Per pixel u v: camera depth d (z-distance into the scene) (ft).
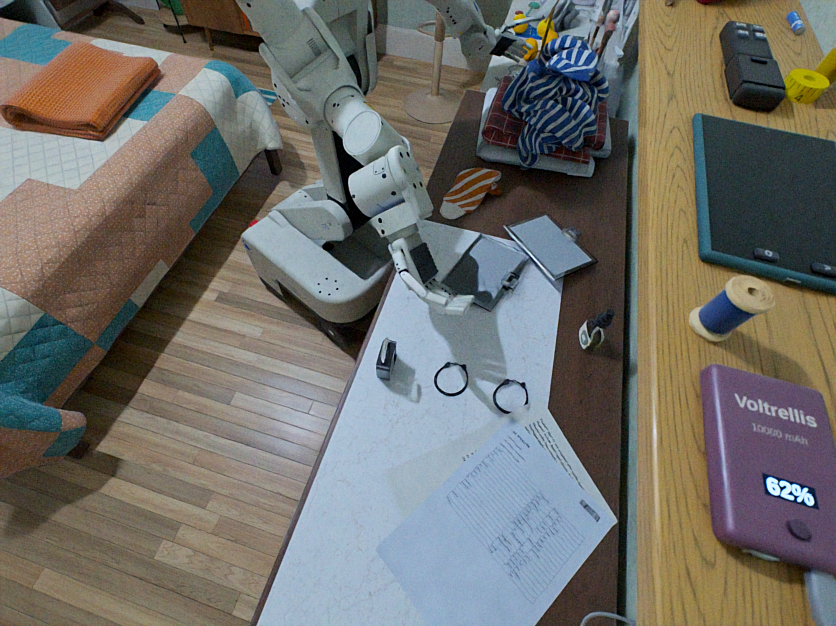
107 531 4.356
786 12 1.764
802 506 0.678
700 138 1.232
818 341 0.907
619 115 4.505
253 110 5.985
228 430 4.945
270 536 4.375
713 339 0.886
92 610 4.001
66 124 4.617
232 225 6.663
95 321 4.408
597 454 2.172
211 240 6.485
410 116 8.344
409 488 2.046
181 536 4.351
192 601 4.062
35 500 4.489
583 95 3.048
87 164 4.514
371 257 5.494
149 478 4.640
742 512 0.670
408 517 1.977
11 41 5.798
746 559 0.682
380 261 5.463
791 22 1.680
